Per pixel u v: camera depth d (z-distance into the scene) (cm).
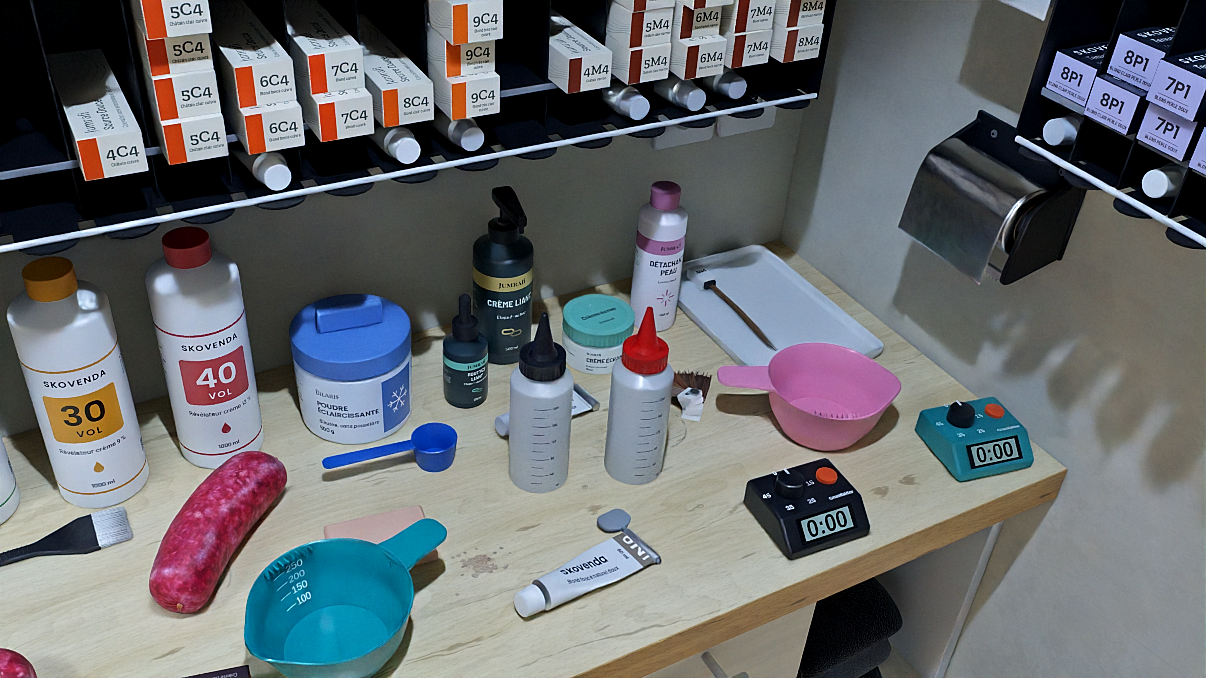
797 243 144.6
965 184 105.9
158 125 82.2
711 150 133.1
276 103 84.6
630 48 98.0
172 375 99.8
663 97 107.2
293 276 114.1
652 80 100.8
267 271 112.3
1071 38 82.8
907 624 140.7
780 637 108.2
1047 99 85.4
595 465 109.8
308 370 105.2
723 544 102.2
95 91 84.3
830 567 100.7
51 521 99.4
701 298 134.5
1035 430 116.5
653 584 97.8
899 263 128.5
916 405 120.6
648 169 129.8
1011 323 115.7
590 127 102.1
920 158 121.4
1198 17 73.8
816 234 140.7
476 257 115.1
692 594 97.1
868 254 132.9
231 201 87.3
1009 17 106.5
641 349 100.3
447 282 124.4
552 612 94.5
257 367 118.1
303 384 107.2
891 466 112.3
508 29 103.1
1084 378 109.2
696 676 104.2
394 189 114.4
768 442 114.2
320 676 82.9
